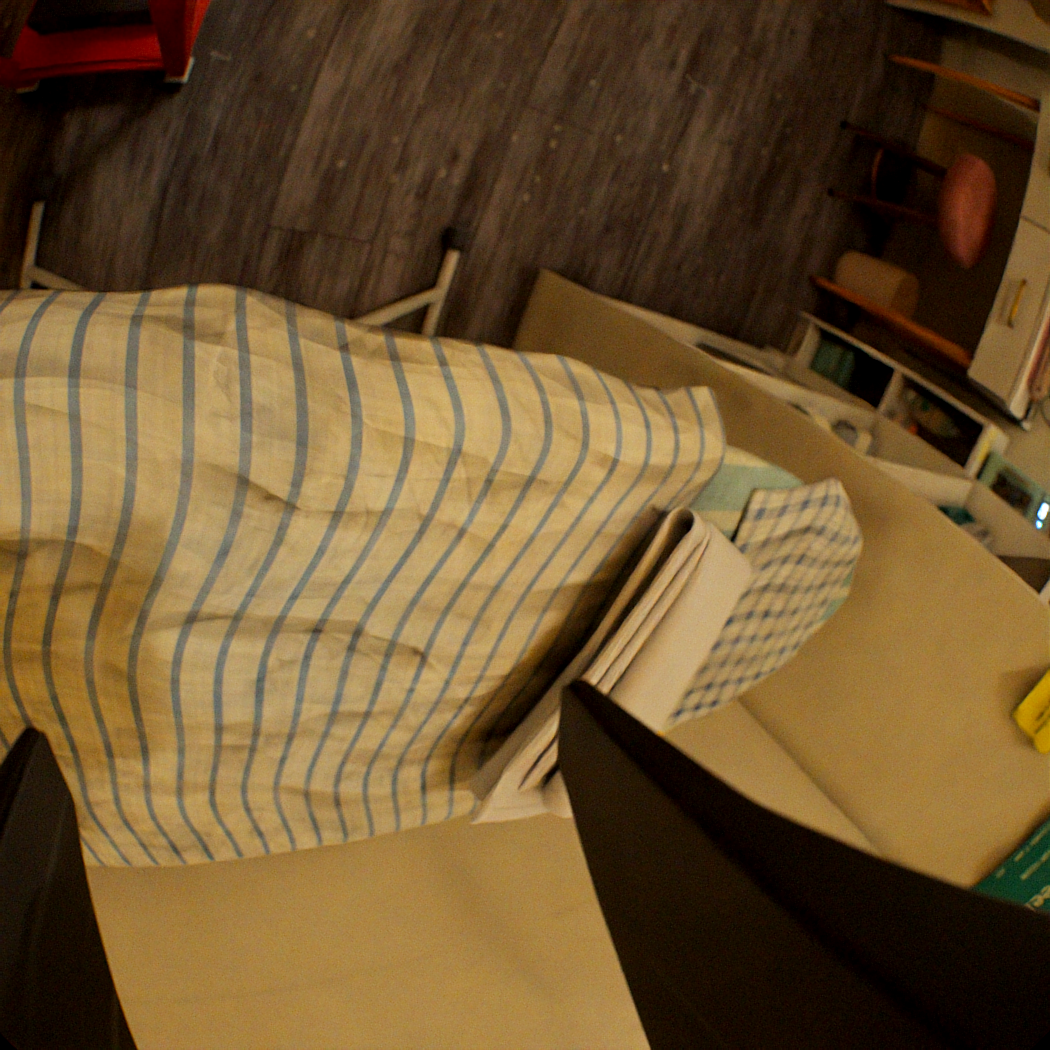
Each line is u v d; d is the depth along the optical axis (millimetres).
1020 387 1082
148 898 337
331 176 896
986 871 475
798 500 453
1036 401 1119
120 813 281
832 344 1683
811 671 737
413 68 837
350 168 903
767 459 802
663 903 53
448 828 520
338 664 304
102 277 777
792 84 1184
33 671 207
